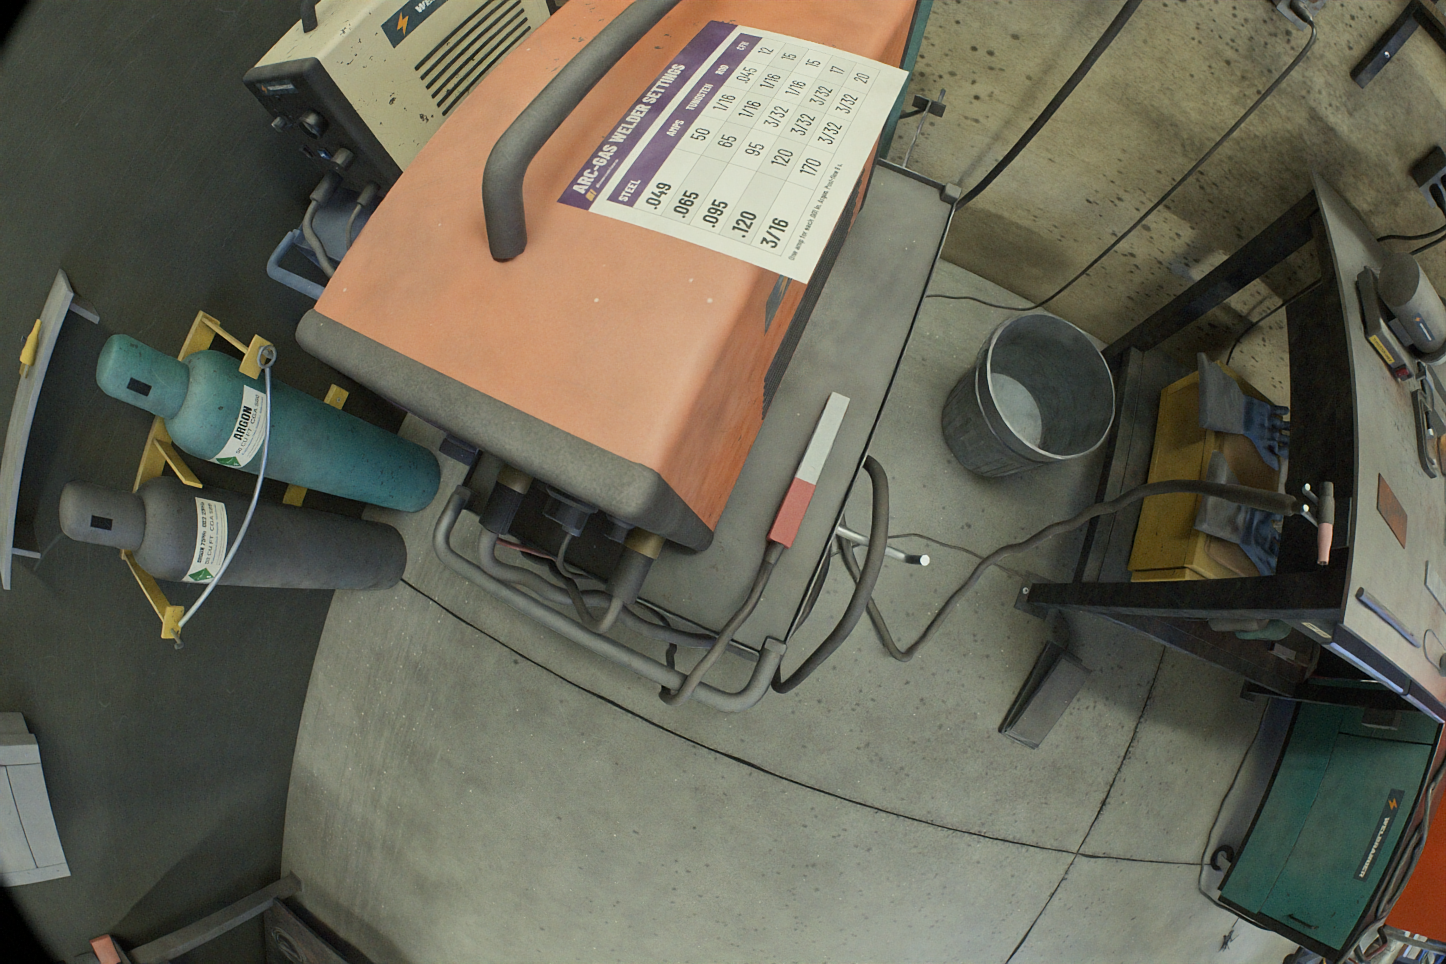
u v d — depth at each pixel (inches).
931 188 27.92
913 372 51.35
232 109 16.94
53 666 10.65
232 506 25.18
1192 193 28.79
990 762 43.60
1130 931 37.32
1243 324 36.34
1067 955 37.36
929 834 42.17
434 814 42.02
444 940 38.18
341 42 14.32
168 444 21.44
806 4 12.20
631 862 41.70
